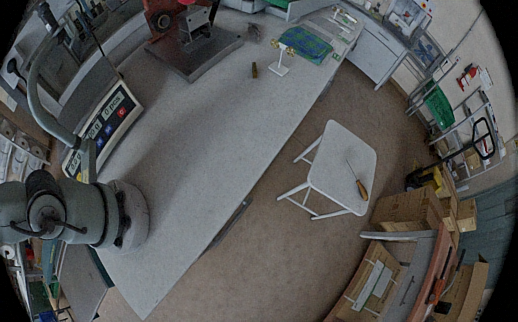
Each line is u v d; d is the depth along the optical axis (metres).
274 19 0.491
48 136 1.096
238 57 0.394
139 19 0.355
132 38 0.393
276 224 1.059
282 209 1.094
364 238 1.023
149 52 0.387
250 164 0.299
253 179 0.290
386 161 1.258
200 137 0.312
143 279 0.211
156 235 0.245
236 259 0.970
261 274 0.941
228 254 0.978
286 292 0.897
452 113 0.835
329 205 1.111
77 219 0.097
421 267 0.322
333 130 0.622
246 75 0.371
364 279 0.730
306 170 1.192
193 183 0.282
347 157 0.586
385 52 1.109
